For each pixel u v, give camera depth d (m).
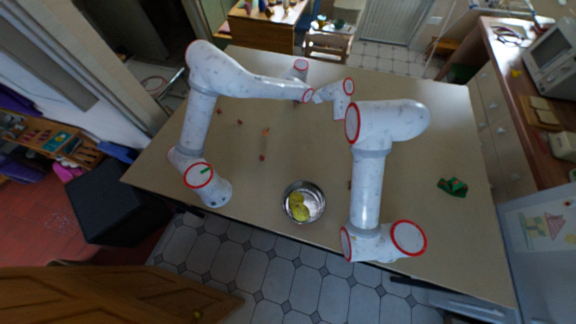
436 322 1.381
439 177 0.950
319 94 0.962
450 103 1.199
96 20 2.640
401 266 0.761
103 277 0.984
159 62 2.923
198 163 0.757
